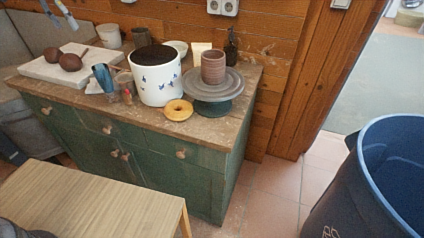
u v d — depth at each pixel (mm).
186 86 672
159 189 1121
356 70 2606
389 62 2786
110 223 557
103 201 601
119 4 1072
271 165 1543
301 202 1339
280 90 1081
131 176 1121
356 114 1983
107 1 1085
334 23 896
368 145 885
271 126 1265
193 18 986
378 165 999
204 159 755
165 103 753
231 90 660
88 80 863
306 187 1418
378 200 546
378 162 986
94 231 542
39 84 861
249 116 1117
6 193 612
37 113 1006
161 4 994
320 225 912
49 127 1070
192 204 1098
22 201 595
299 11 818
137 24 1115
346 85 2349
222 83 688
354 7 836
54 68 890
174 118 690
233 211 1289
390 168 972
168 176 972
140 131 781
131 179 1151
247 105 786
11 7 1363
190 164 814
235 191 1387
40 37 1431
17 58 1515
